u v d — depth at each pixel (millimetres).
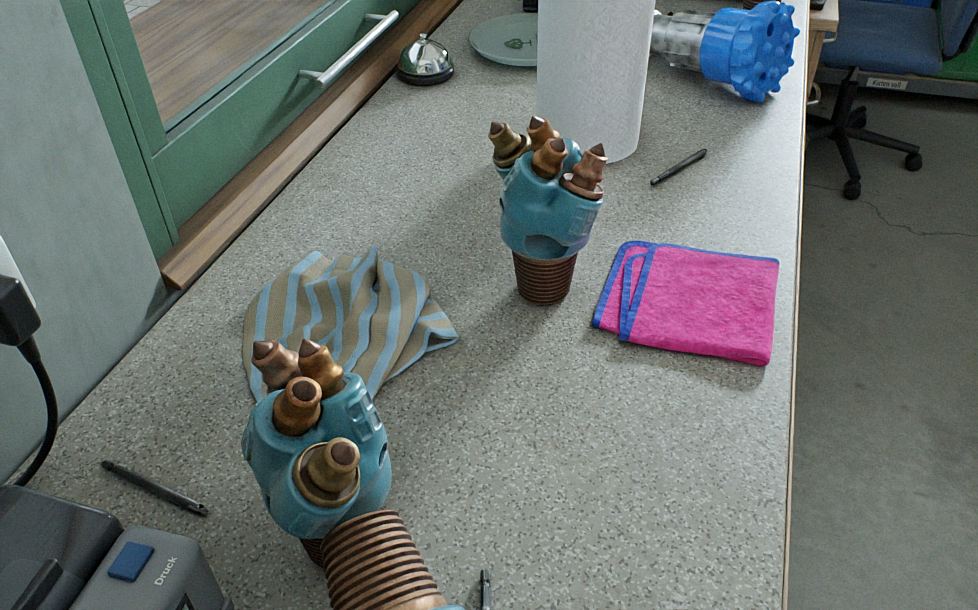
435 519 576
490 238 843
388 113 1072
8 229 601
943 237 2331
